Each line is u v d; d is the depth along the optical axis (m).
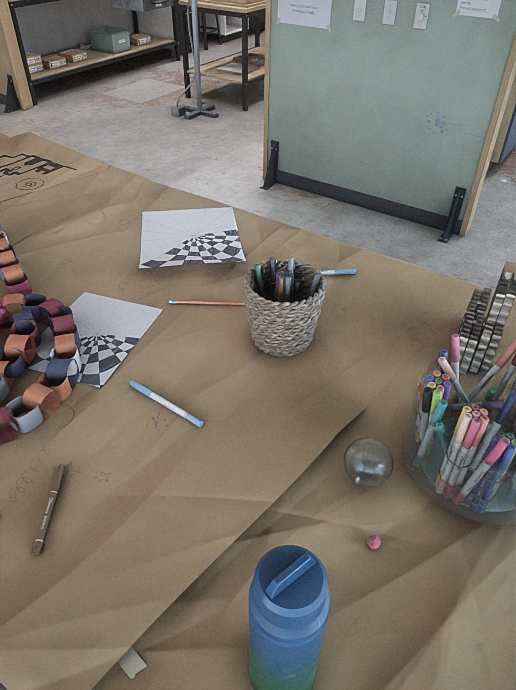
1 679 0.699
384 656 0.719
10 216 1.652
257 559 0.821
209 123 4.957
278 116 3.687
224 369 1.140
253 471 0.923
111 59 5.852
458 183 3.244
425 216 3.470
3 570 0.804
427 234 3.416
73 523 0.864
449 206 3.350
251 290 1.092
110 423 1.024
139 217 1.653
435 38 2.901
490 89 2.883
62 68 5.538
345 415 1.027
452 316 1.287
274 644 0.556
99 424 1.022
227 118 5.066
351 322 1.266
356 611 0.763
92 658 0.705
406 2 2.887
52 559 0.817
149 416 1.038
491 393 0.860
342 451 0.978
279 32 3.368
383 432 1.013
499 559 0.824
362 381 1.116
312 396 1.075
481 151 3.075
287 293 1.119
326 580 0.547
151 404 1.062
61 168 1.930
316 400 1.064
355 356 1.175
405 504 0.896
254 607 0.561
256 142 4.603
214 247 1.519
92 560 0.812
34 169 1.921
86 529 0.856
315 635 0.560
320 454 0.973
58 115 5.092
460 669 0.708
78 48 6.205
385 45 3.061
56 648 0.717
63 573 0.798
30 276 1.402
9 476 0.931
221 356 1.171
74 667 0.698
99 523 0.863
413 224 3.515
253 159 4.320
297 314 1.081
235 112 5.200
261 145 4.552
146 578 0.784
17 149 2.052
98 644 0.718
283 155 3.830
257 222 1.635
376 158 3.451
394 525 0.866
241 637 0.736
